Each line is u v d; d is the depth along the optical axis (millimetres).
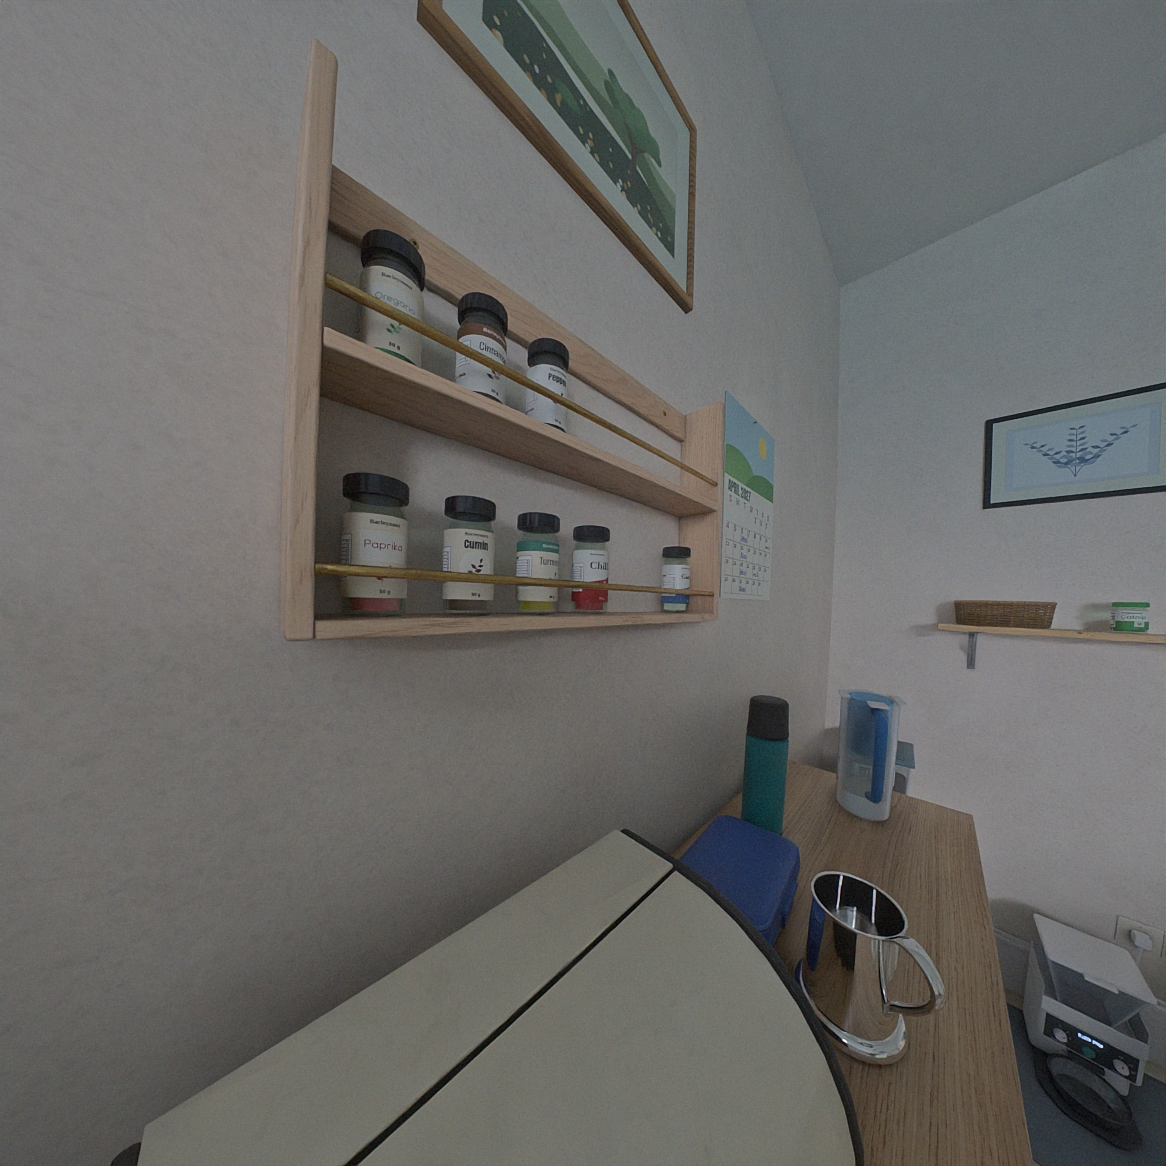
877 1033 320
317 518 261
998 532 1180
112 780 195
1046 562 1101
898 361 1370
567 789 457
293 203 239
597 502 474
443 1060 187
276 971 251
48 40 164
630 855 358
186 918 217
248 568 235
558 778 445
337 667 275
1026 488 1125
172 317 203
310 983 266
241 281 223
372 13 263
